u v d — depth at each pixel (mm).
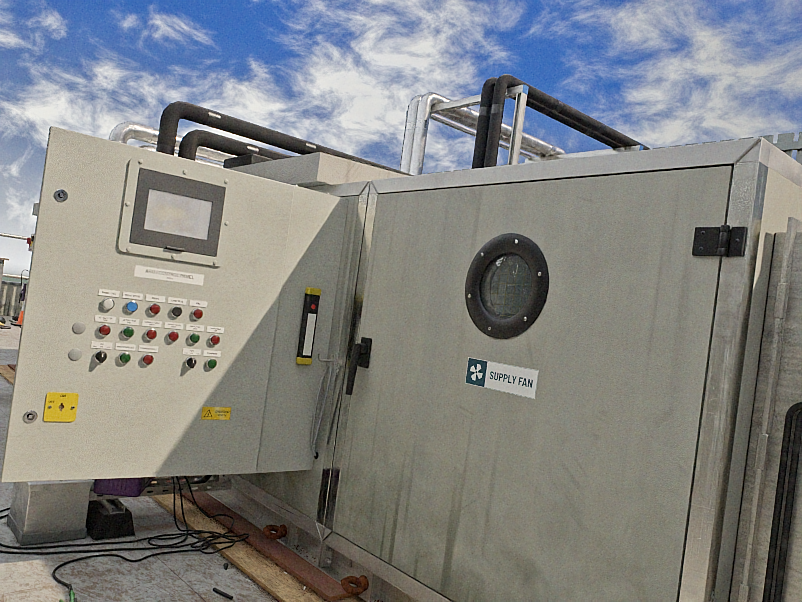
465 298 1541
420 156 3962
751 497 1129
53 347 1494
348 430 1825
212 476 2333
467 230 1565
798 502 1075
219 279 1708
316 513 1899
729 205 1111
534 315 1384
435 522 1540
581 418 1280
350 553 1763
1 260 6059
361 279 1857
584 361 1288
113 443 1583
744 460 1138
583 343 1294
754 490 1106
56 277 1488
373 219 1845
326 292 1921
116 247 1558
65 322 1505
